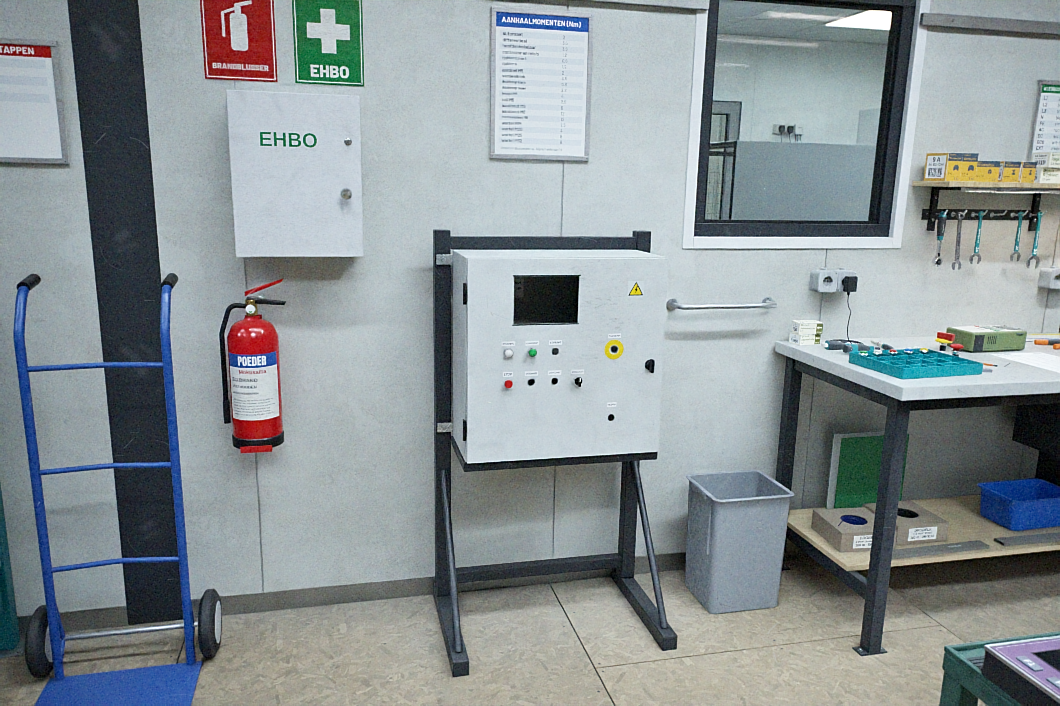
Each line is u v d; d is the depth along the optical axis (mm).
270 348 2385
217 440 2550
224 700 2244
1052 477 3384
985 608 2822
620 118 2635
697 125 2695
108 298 2385
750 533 2696
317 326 2548
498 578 2763
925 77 2861
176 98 2319
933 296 3063
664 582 2955
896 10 2823
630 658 2477
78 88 2254
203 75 2323
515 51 2503
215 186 2392
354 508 2704
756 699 2293
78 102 2261
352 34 2389
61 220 2316
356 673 2376
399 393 2656
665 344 2844
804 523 2941
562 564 2810
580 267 2296
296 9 2340
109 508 2517
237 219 2286
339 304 2549
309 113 2271
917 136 2903
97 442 2467
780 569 2760
